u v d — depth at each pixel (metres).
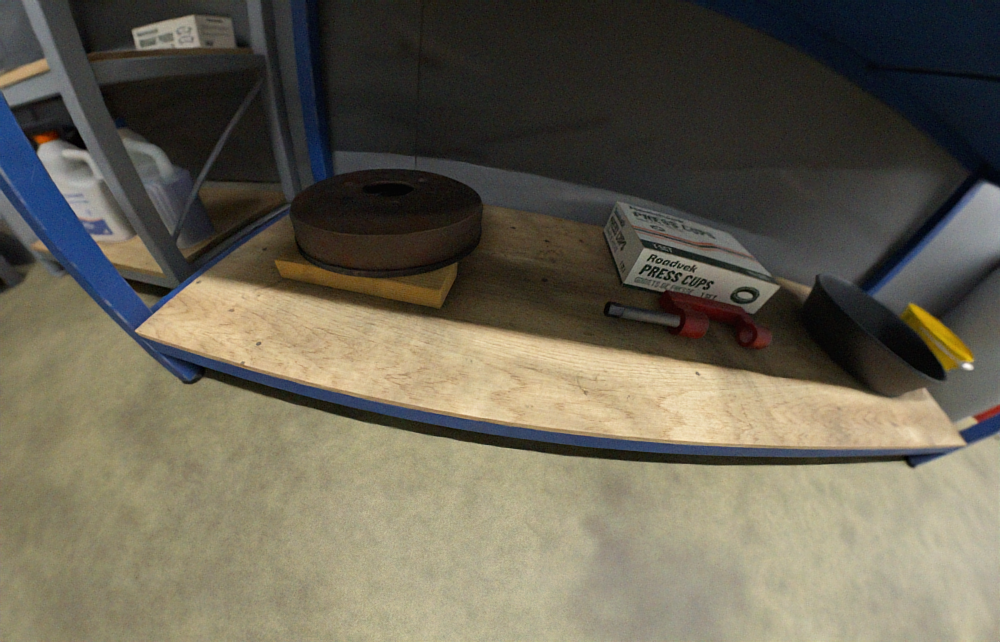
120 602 0.163
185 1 0.337
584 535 0.343
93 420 0.299
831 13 0.224
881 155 0.431
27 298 0.409
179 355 0.309
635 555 0.325
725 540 0.341
